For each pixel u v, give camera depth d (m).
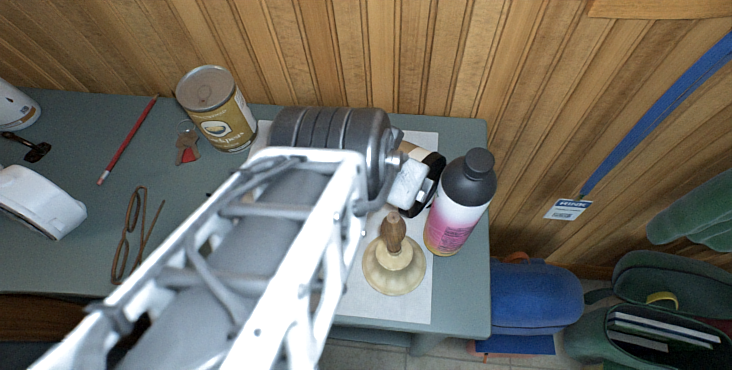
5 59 0.657
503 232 1.084
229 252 0.165
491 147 0.725
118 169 0.605
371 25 0.511
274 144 0.257
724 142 0.645
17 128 0.637
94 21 0.556
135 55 0.608
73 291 0.523
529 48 0.521
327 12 0.502
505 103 0.616
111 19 0.549
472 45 0.522
